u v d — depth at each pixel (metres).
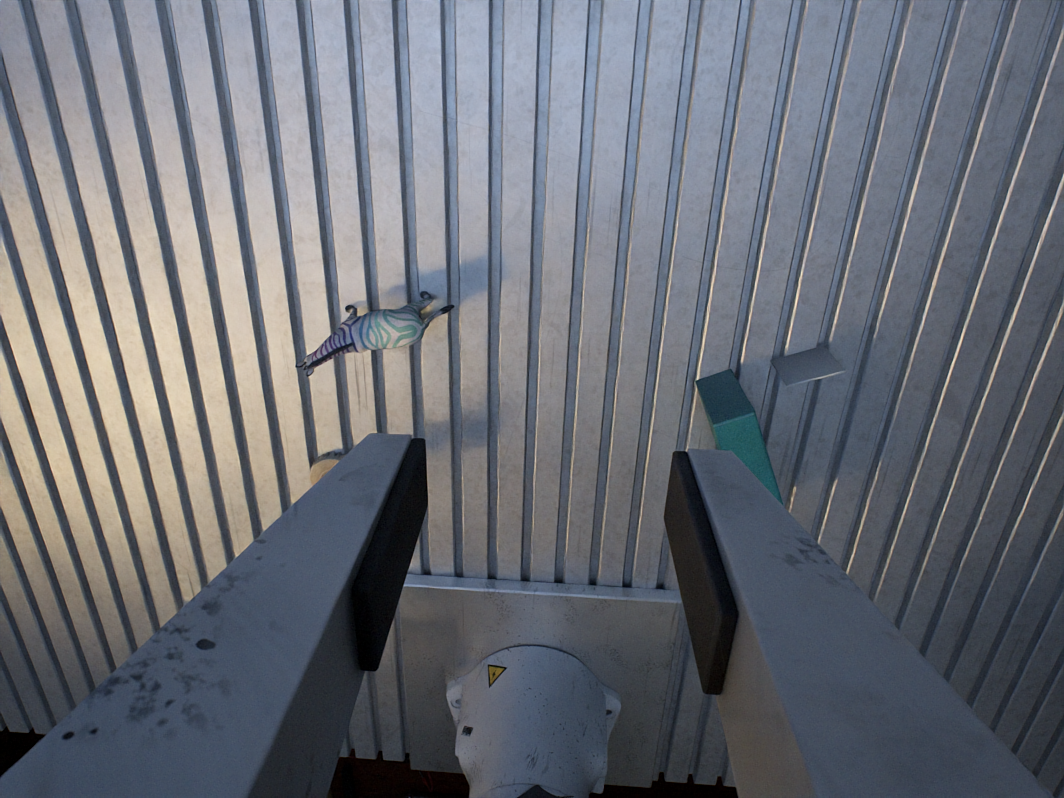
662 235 0.530
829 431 0.593
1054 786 0.767
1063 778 0.770
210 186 0.538
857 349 0.559
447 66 0.499
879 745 0.051
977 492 0.610
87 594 0.747
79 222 0.561
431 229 0.540
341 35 0.484
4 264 0.579
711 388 0.558
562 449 0.621
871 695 0.056
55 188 0.547
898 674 0.058
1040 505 0.611
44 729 0.847
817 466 0.609
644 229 0.529
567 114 0.497
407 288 0.564
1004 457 0.593
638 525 0.652
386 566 0.077
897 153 0.493
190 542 0.699
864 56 0.467
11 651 0.789
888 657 0.060
